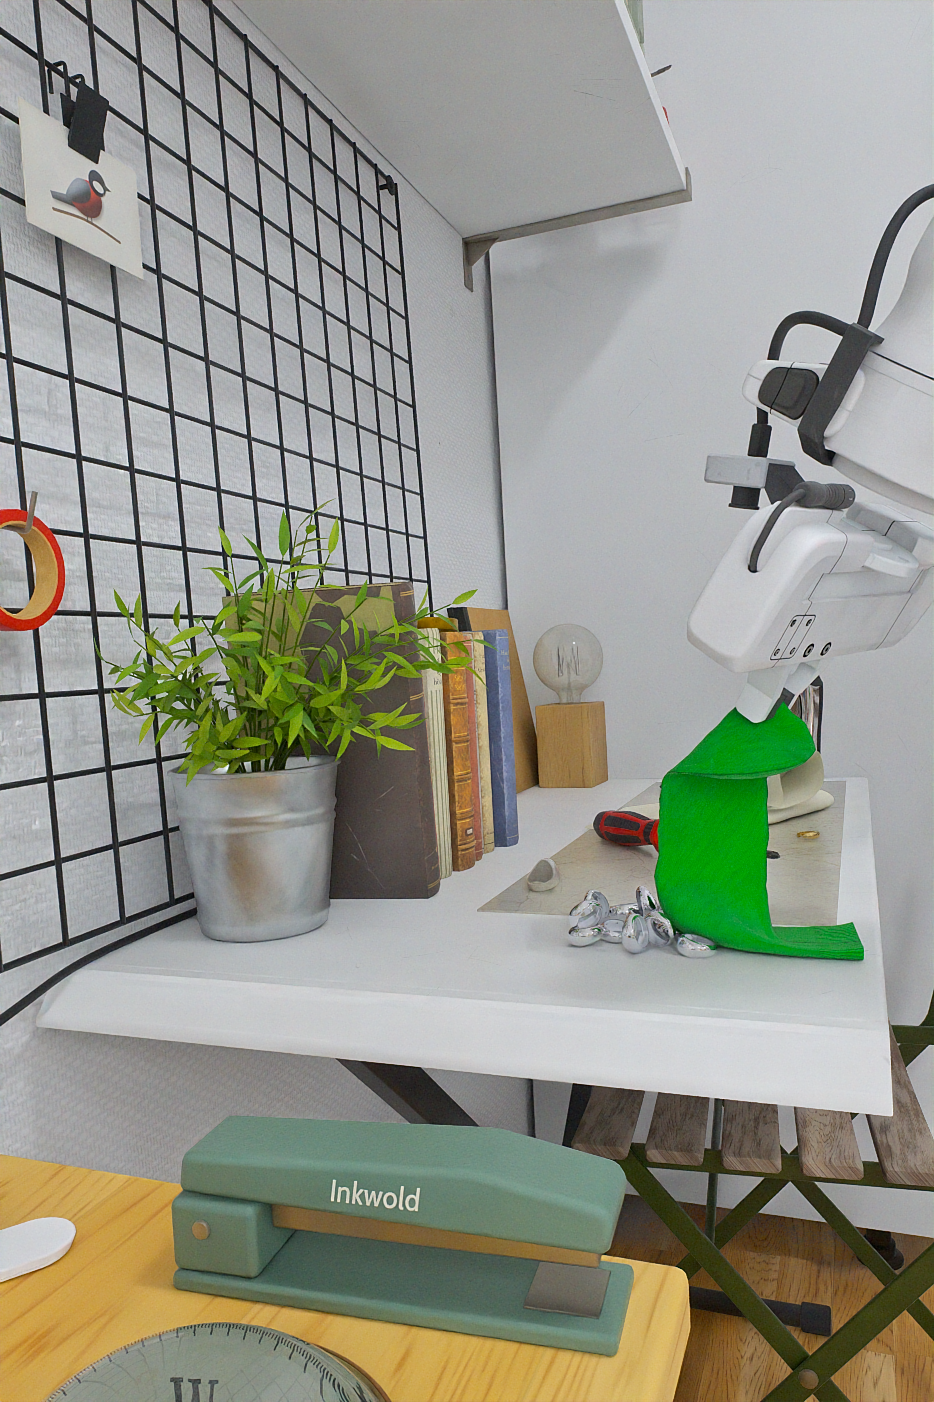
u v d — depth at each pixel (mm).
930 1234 1291
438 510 1247
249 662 738
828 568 467
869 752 1283
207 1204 311
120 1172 681
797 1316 1232
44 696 594
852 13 1239
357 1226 305
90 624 673
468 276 1367
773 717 563
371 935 655
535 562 1427
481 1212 285
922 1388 1133
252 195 877
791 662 506
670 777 582
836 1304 1285
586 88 1014
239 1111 811
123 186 688
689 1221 853
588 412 1387
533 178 1199
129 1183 383
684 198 1264
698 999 503
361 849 750
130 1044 695
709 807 595
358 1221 305
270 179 906
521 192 1233
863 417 468
